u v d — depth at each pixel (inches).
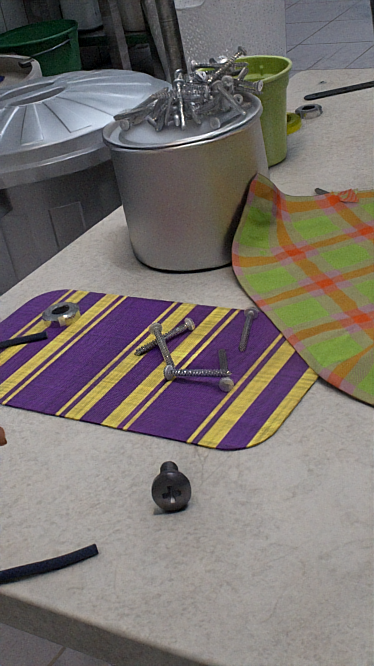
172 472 20.69
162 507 20.74
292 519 19.90
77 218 60.73
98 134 59.66
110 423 24.10
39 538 20.93
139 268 31.68
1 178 58.31
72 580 19.60
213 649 17.36
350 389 23.22
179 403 24.28
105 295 30.31
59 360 27.33
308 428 22.43
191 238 30.10
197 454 22.39
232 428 22.93
